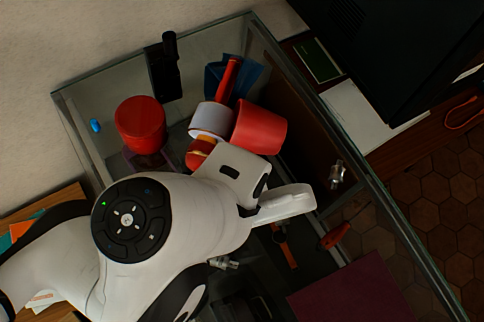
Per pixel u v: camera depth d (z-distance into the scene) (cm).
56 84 85.0
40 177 118.1
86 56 82.4
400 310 73.9
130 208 30.9
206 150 75.7
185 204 31.8
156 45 70.1
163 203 30.6
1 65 70.3
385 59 76.4
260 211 48.5
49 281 37.0
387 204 84.3
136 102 74.7
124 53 88.5
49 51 74.7
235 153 44.8
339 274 75.5
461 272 174.1
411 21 64.6
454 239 179.2
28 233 36.8
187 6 84.8
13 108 83.5
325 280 74.9
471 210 184.8
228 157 44.7
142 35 86.1
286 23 111.9
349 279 75.3
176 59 70.8
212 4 88.4
